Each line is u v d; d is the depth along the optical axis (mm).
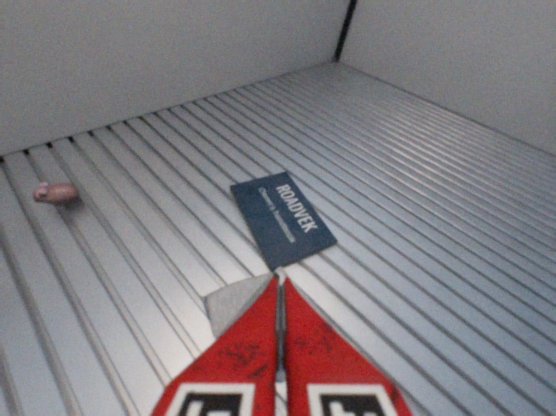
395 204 485
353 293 347
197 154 504
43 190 339
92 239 347
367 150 604
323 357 63
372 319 326
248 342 70
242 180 470
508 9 644
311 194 471
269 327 79
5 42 353
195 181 451
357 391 52
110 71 469
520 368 311
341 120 691
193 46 558
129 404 247
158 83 551
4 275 300
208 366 60
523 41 655
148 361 263
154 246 366
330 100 768
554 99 670
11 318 271
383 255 399
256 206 412
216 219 400
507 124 765
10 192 380
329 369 59
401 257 401
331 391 52
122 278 317
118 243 361
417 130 713
